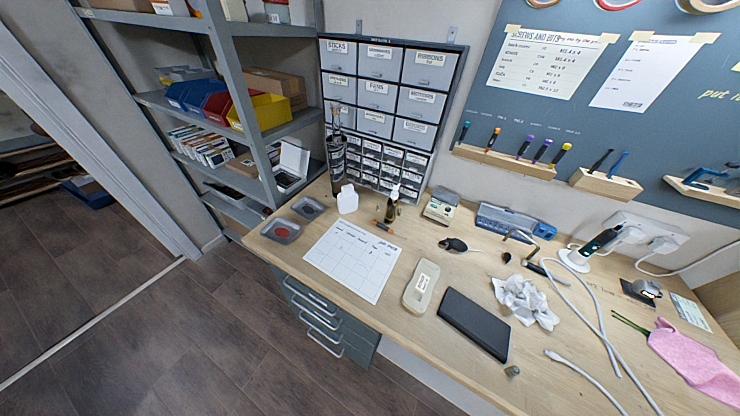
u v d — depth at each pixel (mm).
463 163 761
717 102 417
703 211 514
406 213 750
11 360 992
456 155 693
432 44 475
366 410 941
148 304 1221
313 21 736
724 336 491
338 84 648
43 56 715
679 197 521
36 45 697
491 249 647
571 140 561
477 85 594
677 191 517
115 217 1710
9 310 1151
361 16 654
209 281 1350
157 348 1064
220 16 442
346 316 634
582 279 585
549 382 402
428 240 659
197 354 1056
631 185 524
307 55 822
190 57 1071
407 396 987
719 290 560
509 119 602
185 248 1363
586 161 571
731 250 543
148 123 967
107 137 907
